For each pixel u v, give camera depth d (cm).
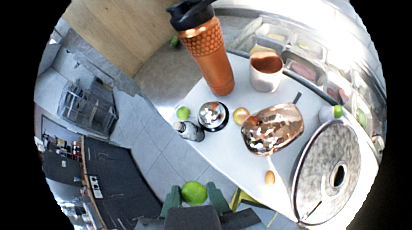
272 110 16.8
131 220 49.6
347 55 15.8
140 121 170.9
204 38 13.7
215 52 16.9
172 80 42.6
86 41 22.5
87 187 38.0
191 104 32.5
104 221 25.2
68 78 123.3
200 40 13.9
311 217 7.6
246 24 44.1
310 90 22.2
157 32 53.7
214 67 19.9
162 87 43.2
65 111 87.4
